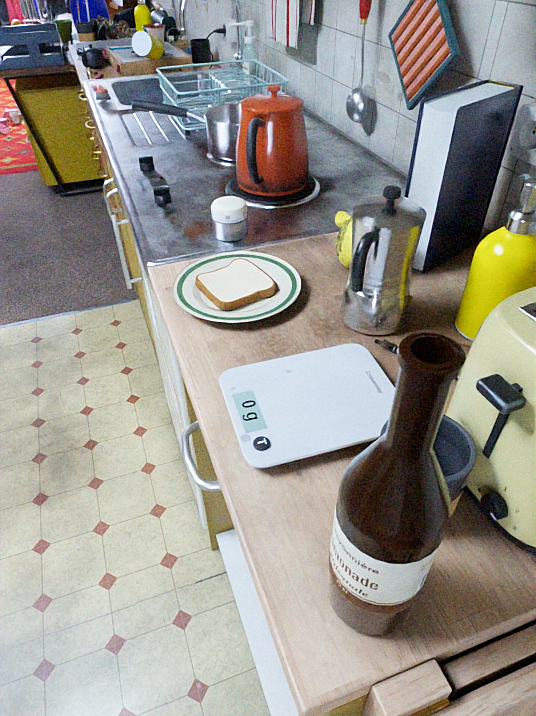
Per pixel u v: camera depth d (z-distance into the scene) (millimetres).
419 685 373
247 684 1160
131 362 2009
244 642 1227
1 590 1331
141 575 1356
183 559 1388
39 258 2642
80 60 2326
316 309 724
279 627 401
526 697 381
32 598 1314
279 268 783
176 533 1447
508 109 710
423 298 740
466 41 844
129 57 2061
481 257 606
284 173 964
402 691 370
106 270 2541
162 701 1137
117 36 2521
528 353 379
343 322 700
